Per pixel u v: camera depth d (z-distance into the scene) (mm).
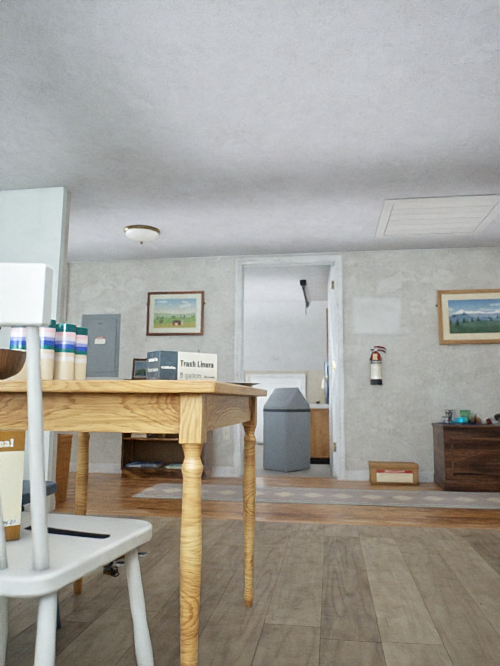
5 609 1129
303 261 4975
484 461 4072
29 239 3444
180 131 2739
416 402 4659
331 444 5198
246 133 2757
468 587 1952
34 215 3462
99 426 1113
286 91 2375
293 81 2299
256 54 2118
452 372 4647
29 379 730
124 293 5219
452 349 4673
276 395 5414
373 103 2465
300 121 2633
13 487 943
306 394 8344
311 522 3008
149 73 2246
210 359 1456
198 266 5139
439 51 2085
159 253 5038
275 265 5054
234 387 1260
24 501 1395
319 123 2650
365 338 4802
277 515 3195
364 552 2415
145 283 5199
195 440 1064
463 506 3461
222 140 2833
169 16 1906
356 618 1673
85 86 2340
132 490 4036
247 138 2810
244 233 4420
